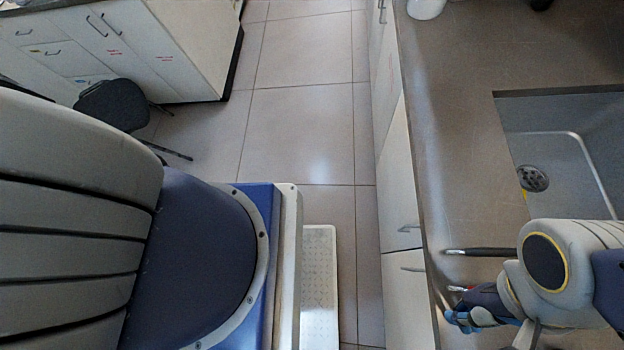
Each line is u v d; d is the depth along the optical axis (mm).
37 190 79
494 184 456
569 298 170
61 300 80
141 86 1667
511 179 454
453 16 642
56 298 79
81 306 86
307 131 1638
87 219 90
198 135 1791
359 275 1233
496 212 436
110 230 98
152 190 126
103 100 1417
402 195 702
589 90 514
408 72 594
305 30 2049
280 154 1602
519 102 564
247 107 1817
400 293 735
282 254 260
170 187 167
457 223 440
